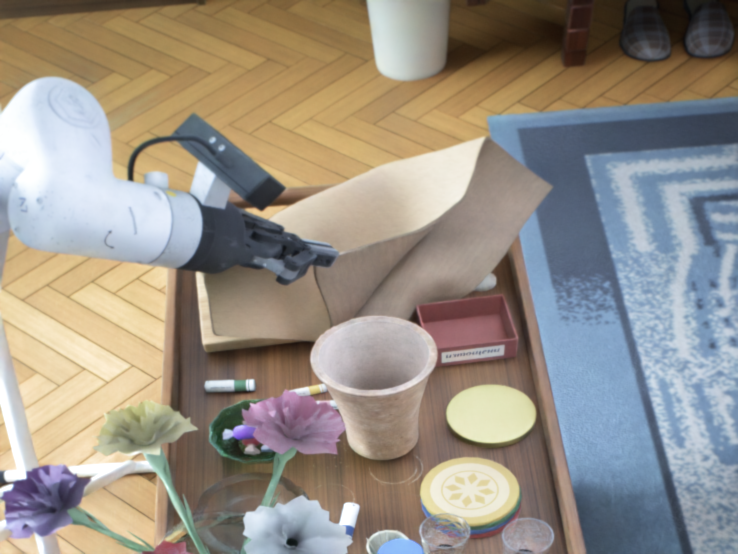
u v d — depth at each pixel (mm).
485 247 1107
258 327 1013
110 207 810
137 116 2300
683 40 2309
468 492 994
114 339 1950
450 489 997
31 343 1958
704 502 1671
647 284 1928
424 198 1081
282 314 1045
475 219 1132
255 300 1003
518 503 991
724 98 2193
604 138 2150
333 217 1065
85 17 2513
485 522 976
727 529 1642
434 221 1035
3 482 1779
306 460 1055
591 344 1860
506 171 1167
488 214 1152
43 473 646
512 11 2415
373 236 1094
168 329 1126
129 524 1728
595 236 2002
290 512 613
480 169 1157
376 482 1035
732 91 2213
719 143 2120
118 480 1777
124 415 677
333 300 1045
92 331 1964
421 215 1078
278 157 2195
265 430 646
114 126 2285
